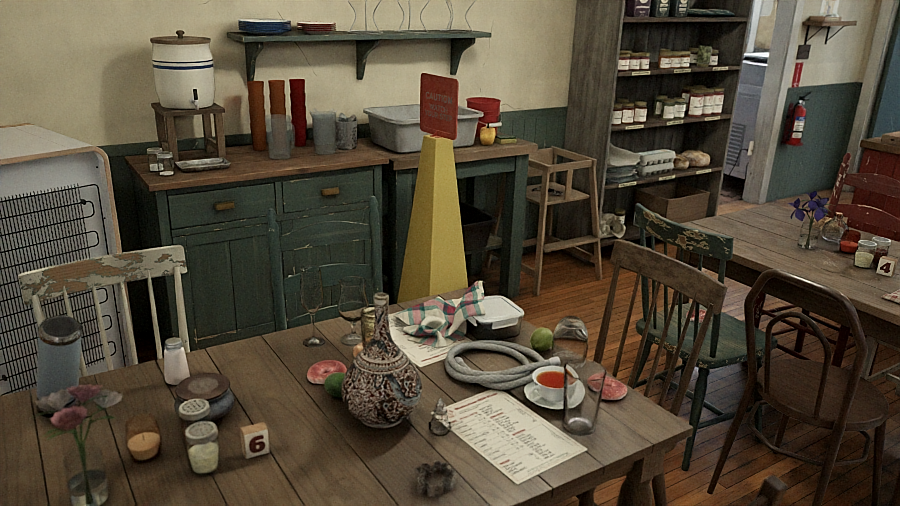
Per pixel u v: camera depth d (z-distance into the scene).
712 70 4.568
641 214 2.600
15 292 2.441
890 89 6.154
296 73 3.507
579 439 1.563
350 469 1.445
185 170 2.942
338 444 1.521
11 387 2.491
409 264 3.294
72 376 1.531
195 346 3.111
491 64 4.104
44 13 2.874
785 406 2.276
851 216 3.230
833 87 6.012
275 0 3.342
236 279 3.119
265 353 1.874
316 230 2.293
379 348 1.534
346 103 3.700
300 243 2.277
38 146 2.436
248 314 3.204
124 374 1.757
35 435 1.519
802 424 2.964
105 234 2.610
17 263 2.422
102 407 1.381
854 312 1.992
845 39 5.896
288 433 1.552
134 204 3.295
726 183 6.558
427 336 1.982
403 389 1.530
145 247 3.265
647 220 2.566
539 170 4.361
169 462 1.449
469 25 3.747
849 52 5.987
